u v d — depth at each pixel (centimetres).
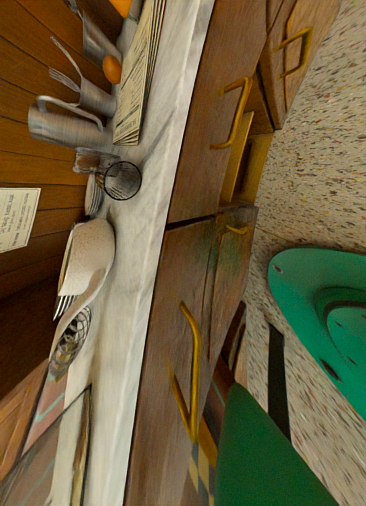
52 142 32.2
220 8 16.6
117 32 42.0
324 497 11.4
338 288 50.9
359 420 54.6
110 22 40.2
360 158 53.2
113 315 20.7
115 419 16.6
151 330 18.3
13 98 35.7
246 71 25.1
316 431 60.2
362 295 47.4
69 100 42.1
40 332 35.8
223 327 40.5
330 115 58.8
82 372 27.1
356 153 53.7
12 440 48.8
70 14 40.9
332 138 57.2
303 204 59.2
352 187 53.1
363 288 49.1
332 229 54.7
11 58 35.2
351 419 55.4
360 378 45.8
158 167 16.0
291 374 62.6
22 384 31.0
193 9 14.7
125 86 28.4
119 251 22.5
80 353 30.3
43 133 29.6
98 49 35.4
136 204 19.6
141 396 18.5
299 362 60.9
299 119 64.0
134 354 16.6
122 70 32.0
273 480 11.3
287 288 58.6
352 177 53.4
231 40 19.6
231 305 45.5
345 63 60.0
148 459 20.6
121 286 20.0
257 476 11.3
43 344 34.2
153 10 20.0
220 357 47.1
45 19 38.1
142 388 18.5
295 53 40.4
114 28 41.2
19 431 49.4
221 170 26.7
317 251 53.8
